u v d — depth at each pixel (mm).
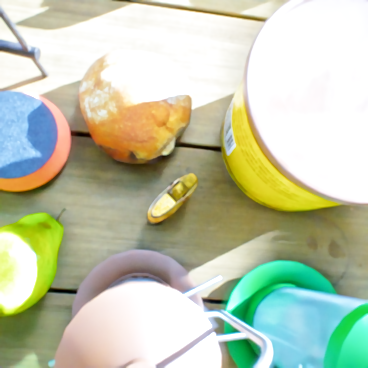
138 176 374
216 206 379
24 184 342
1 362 334
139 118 325
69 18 392
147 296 183
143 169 376
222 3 415
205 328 186
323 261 382
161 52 398
